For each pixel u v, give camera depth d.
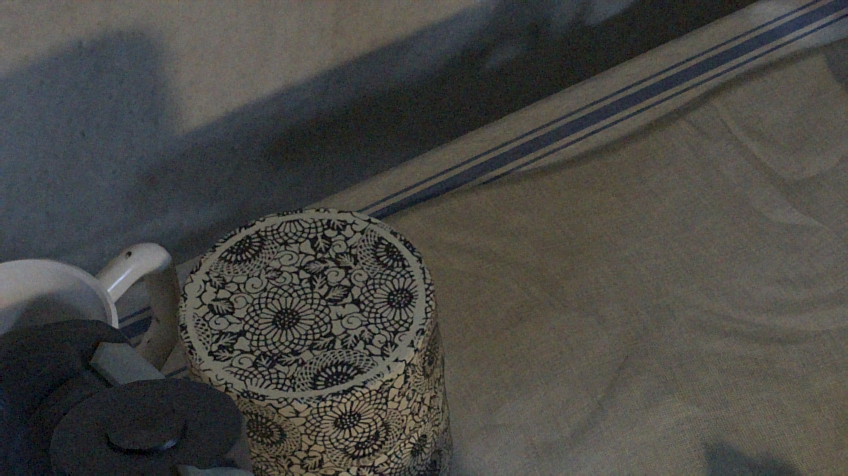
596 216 0.805
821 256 0.790
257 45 0.890
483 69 0.971
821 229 0.798
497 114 0.996
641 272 0.789
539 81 0.996
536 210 0.809
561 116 0.840
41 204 0.888
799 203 0.806
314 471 0.683
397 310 0.679
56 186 0.885
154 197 0.918
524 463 0.739
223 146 0.919
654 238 0.798
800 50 0.856
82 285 0.686
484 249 0.799
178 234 0.941
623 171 0.818
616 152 0.825
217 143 0.916
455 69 0.961
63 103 0.857
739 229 0.800
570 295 0.784
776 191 0.810
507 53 0.972
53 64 0.841
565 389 0.758
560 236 0.801
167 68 0.873
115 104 0.872
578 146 0.830
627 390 0.754
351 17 0.907
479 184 0.820
